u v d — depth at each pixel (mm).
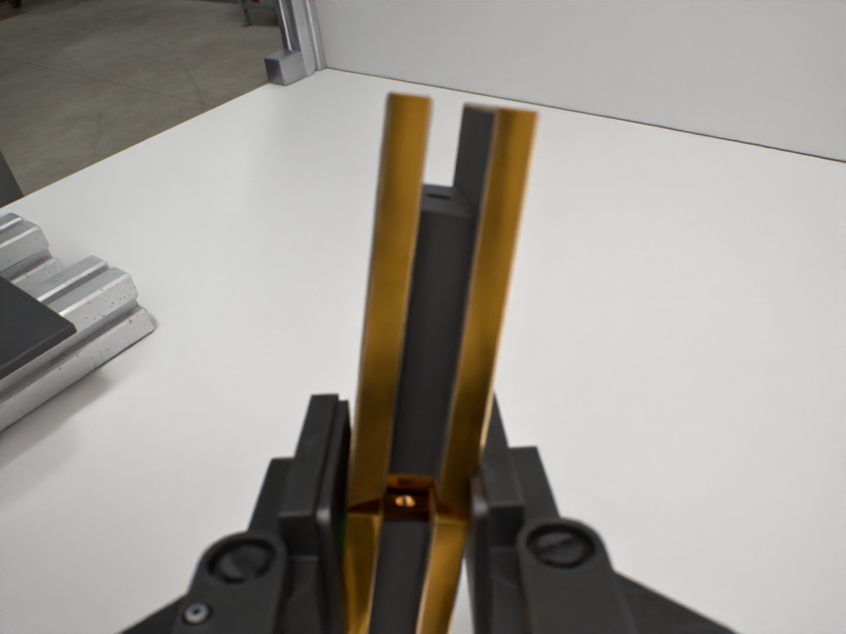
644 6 480
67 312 335
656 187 451
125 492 291
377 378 98
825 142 455
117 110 3347
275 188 505
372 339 96
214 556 92
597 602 81
